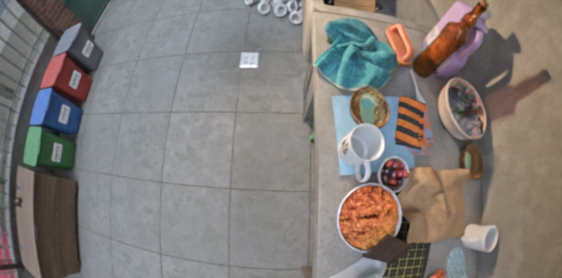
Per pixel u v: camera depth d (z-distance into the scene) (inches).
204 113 53.49
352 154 16.41
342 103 21.02
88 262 39.92
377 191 15.82
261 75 56.71
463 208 18.49
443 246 17.59
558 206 6.81
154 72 56.40
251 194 48.92
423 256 17.30
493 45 16.20
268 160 51.07
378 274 16.24
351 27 20.43
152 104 53.73
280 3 62.06
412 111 20.51
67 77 41.82
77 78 46.74
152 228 45.34
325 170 19.46
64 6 37.21
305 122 53.75
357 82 20.46
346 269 17.07
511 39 12.91
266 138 52.39
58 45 39.51
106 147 49.93
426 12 27.75
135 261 42.40
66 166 43.88
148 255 43.30
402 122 20.17
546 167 9.33
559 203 6.76
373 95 20.41
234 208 47.92
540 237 8.24
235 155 51.08
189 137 51.76
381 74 18.97
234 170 50.17
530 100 11.65
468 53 16.70
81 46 45.29
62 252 32.19
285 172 50.50
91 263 40.03
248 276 43.81
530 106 11.73
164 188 48.20
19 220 22.20
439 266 16.99
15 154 26.62
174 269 42.97
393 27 21.71
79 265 38.11
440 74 21.90
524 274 8.59
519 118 13.54
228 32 60.43
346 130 20.32
